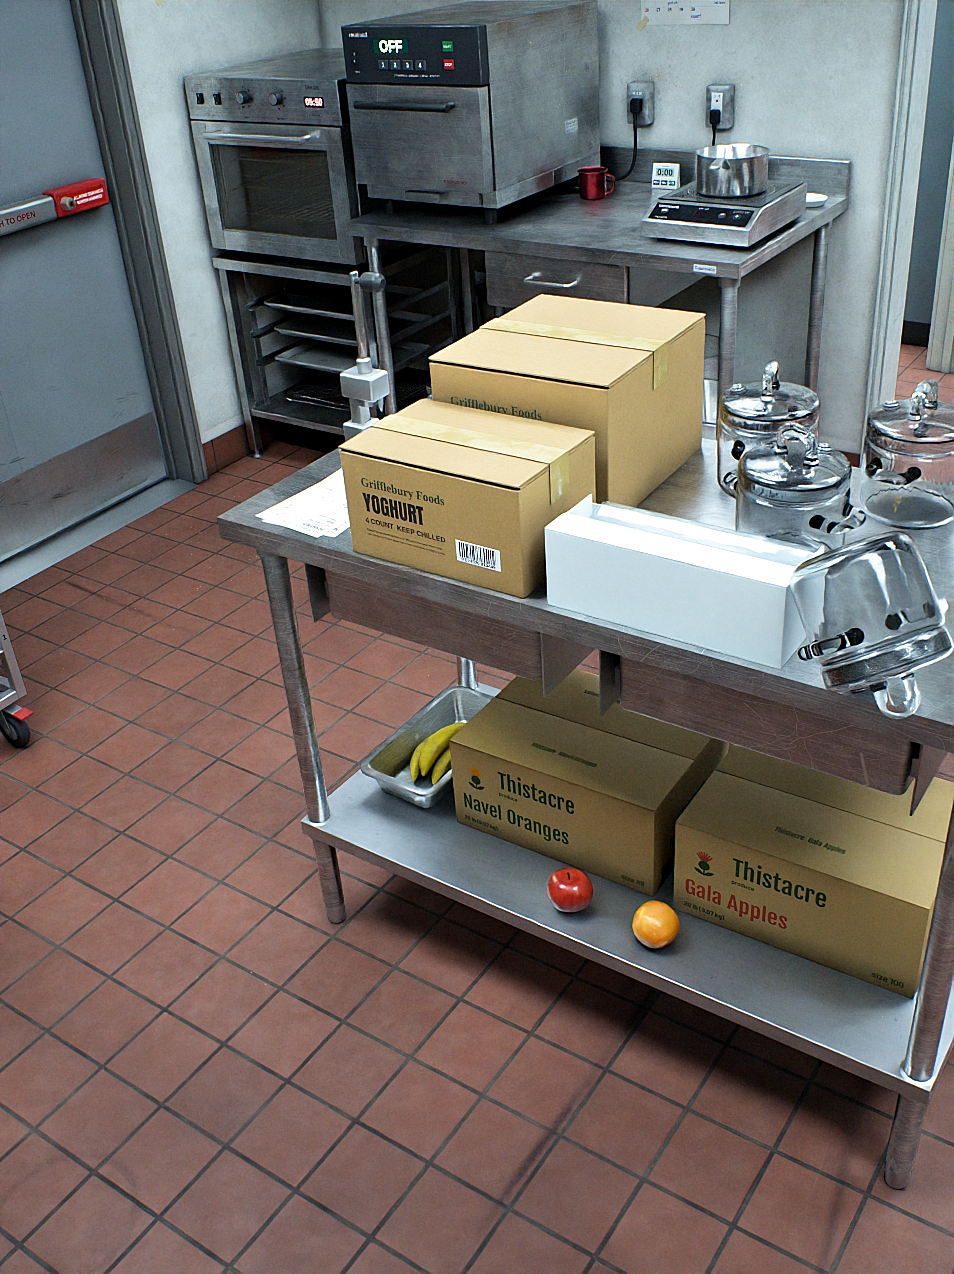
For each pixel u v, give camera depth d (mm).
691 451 2016
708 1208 1854
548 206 3586
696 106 3607
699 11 3469
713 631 1512
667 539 1538
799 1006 1846
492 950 2333
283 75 3602
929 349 4714
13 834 2712
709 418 3704
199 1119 2048
